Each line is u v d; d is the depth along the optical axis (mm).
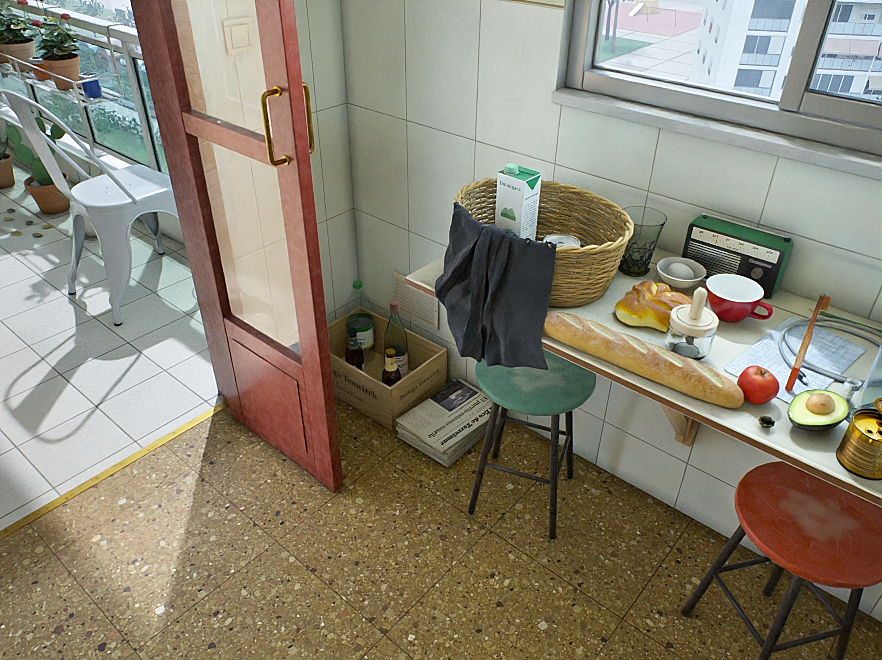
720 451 1734
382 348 2459
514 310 1331
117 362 2439
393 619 1630
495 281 1325
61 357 2460
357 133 2121
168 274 2952
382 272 2337
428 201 2042
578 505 1923
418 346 2318
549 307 1385
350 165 2205
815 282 1401
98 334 2580
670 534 1843
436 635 1598
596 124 1573
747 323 1344
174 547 1793
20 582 1702
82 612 1637
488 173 1845
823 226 1345
